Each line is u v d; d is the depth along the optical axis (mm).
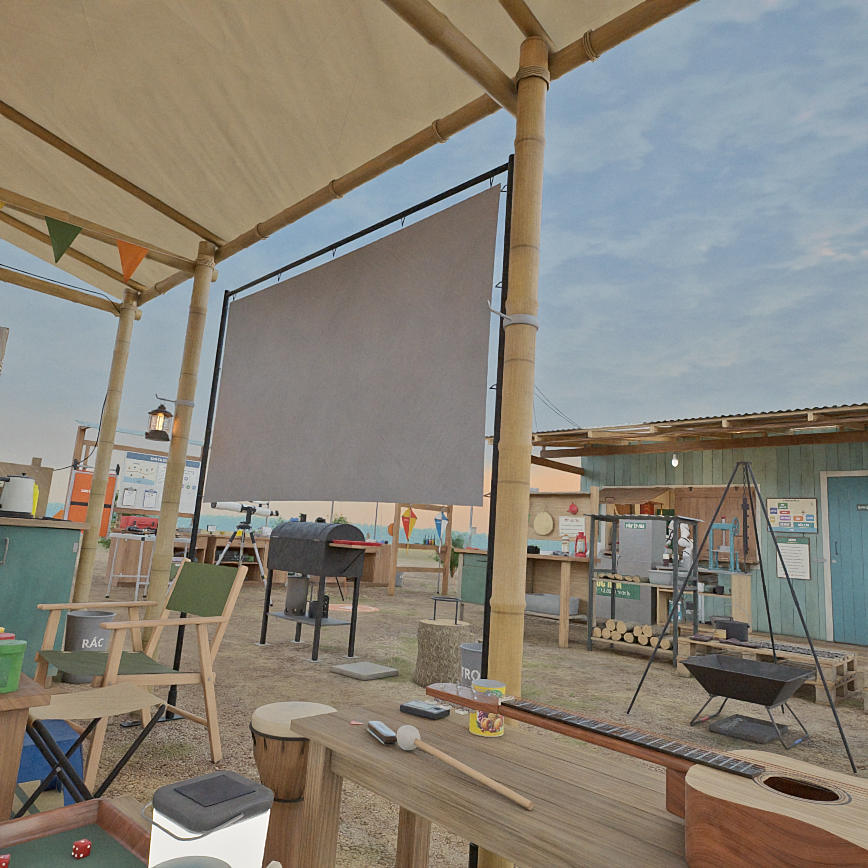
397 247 2283
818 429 8347
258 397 2805
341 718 1394
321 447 2398
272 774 1540
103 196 3175
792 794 983
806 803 805
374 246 2386
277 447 2619
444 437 1946
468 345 1942
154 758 2368
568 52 1821
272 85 2296
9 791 1246
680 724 3391
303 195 2865
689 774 883
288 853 1534
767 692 3143
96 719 1748
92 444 8721
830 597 7914
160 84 2391
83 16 2166
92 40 2254
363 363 2305
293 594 4876
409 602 9055
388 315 2250
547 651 5530
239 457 2830
